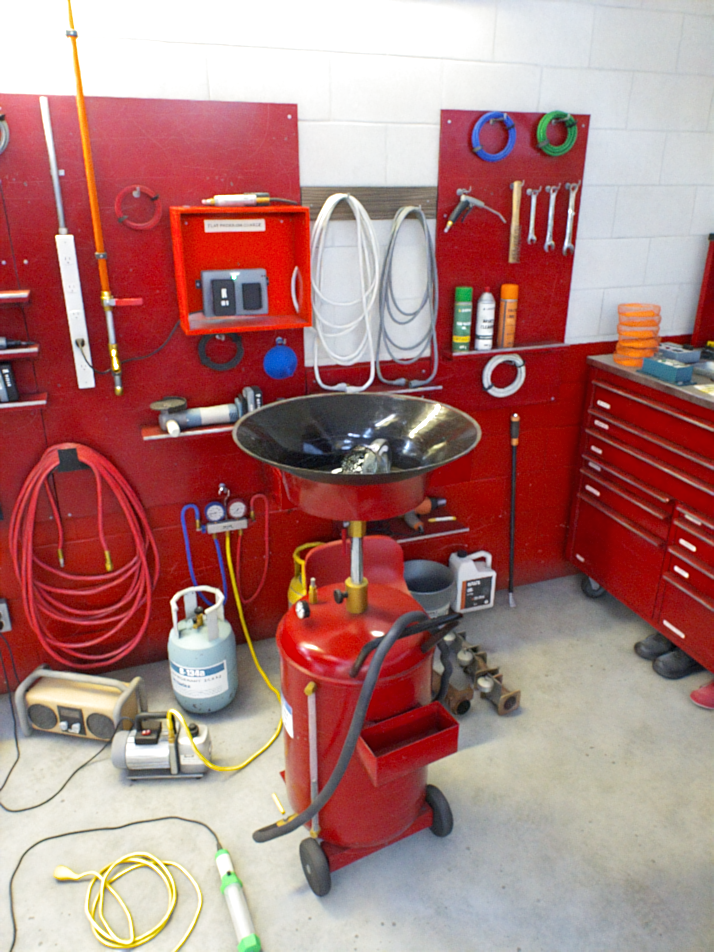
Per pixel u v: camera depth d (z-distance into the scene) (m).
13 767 2.387
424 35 2.384
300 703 1.818
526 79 2.558
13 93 2.040
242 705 2.674
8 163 2.097
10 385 2.226
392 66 2.385
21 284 2.225
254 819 2.201
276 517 2.858
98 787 2.314
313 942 1.848
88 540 2.623
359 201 2.499
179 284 2.291
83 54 2.078
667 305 3.147
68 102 2.093
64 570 2.633
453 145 2.536
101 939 1.844
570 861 2.069
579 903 1.949
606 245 2.926
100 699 2.450
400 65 2.392
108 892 1.975
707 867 2.052
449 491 3.107
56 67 2.067
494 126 2.562
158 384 2.485
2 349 2.209
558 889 1.988
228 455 2.671
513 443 3.084
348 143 2.427
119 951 1.825
